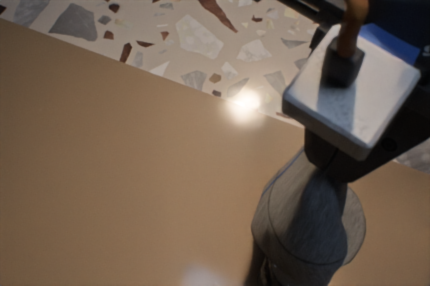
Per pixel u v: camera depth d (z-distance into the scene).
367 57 0.206
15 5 0.573
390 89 0.201
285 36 0.567
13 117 0.520
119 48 0.556
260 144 0.516
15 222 0.481
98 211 0.487
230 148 0.514
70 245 0.474
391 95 0.200
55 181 0.496
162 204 0.491
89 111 0.524
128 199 0.492
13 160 0.503
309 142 0.318
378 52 0.206
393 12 0.231
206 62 0.553
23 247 0.472
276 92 0.542
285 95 0.204
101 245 0.475
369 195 0.500
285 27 0.572
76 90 0.533
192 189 0.497
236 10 0.578
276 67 0.553
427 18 0.225
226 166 0.507
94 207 0.488
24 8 0.572
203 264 0.471
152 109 0.527
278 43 0.564
